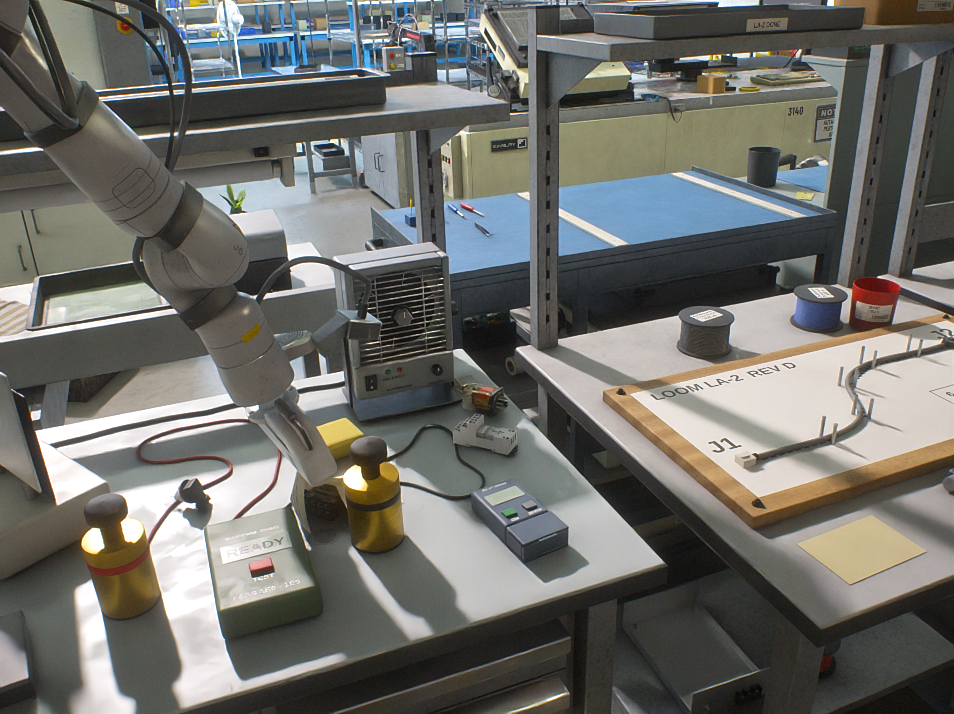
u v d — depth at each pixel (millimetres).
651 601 1661
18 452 944
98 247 3940
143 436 1223
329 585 910
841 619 835
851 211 1629
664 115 3758
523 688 993
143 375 3513
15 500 968
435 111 987
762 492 1010
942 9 1270
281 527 940
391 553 957
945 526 963
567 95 3627
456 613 864
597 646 1010
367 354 1242
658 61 4280
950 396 1211
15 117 676
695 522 1011
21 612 847
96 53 3687
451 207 2046
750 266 1851
